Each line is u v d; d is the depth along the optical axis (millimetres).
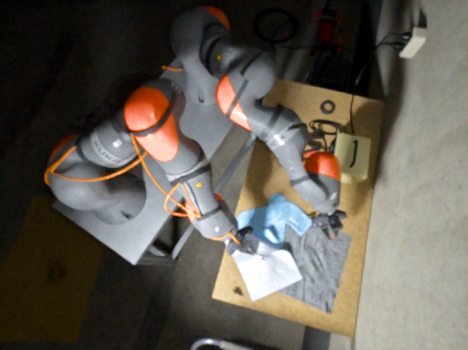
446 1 1118
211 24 1076
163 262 1711
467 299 649
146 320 1901
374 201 1274
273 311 1156
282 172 1336
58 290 1953
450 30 1016
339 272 1202
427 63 1106
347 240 1242
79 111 2374
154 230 1310
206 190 905
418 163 980
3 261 2017
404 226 967
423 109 1041
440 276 737
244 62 907
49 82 2458
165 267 2003
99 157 869
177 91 816
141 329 1885
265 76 900
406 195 1006
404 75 1298
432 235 806
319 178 929
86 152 885
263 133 933
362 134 1397
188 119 1484
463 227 701
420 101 1080
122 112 861
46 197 2148
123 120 853
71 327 1887
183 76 1563
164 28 2639
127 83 2458
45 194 2159
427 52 1132
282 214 1269
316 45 2586
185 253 2031
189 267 2003
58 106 2388
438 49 1054
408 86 1224
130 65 2514
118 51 2559
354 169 1210
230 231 1021
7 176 2201
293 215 1269
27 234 2066
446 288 709
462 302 659
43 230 2074
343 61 1910
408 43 1221
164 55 2548
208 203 909
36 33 2607
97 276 1983
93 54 2548
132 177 1327
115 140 841
